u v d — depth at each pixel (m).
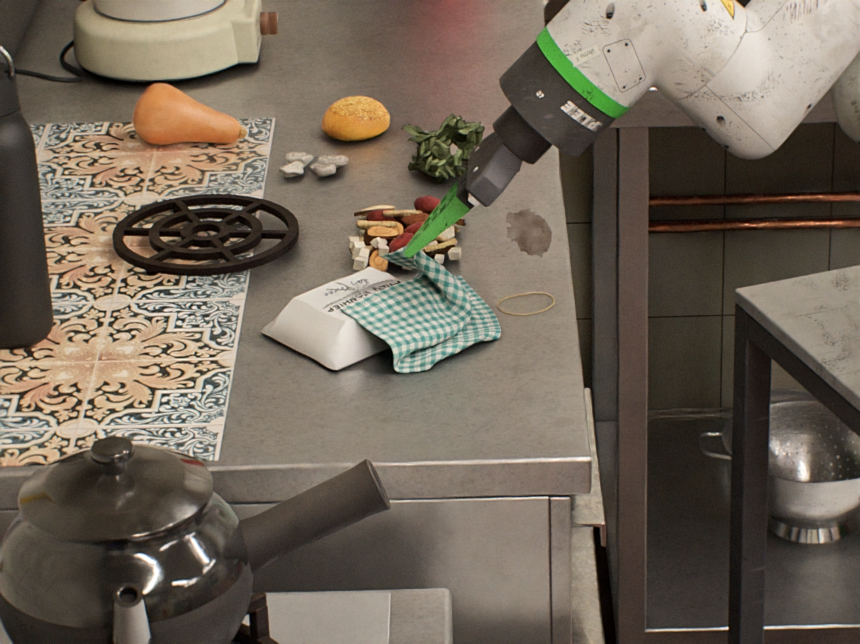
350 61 3.005
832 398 2.406
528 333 2.326
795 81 2.223
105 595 1.784
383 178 2.673
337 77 2.957
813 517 3.294
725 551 3.338
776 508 3.303
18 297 2.297
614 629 3.489
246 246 2.489
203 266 2.442
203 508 1.822
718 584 3.265
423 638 2.019
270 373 2.268
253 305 2.399
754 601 2.705
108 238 2.550
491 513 2.131
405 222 2.500
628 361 3.010
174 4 2.923
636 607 3.158
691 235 3.622
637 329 2.991
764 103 2.223
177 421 2.188
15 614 1.818
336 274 2.457
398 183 2.660
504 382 2.238
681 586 3.263
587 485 2.119
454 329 2.310
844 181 3.584
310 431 2.166
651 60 2.193
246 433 2.167
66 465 1.857
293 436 2.159
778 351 2.501
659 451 3.590
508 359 2.279
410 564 2.153
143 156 2.749
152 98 2.736
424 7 3.177
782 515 3.380
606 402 3.670
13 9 3.055
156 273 2.465
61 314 2.392
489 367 2.265
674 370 3.715
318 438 2.154
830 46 2.220
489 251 2.495
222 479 2.118
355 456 2.123
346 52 3.034
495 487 2.121
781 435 3.462
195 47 2.931
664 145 3.562
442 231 2.286
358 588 2.164
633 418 3.043
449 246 2.470
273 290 2.428
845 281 2.577
